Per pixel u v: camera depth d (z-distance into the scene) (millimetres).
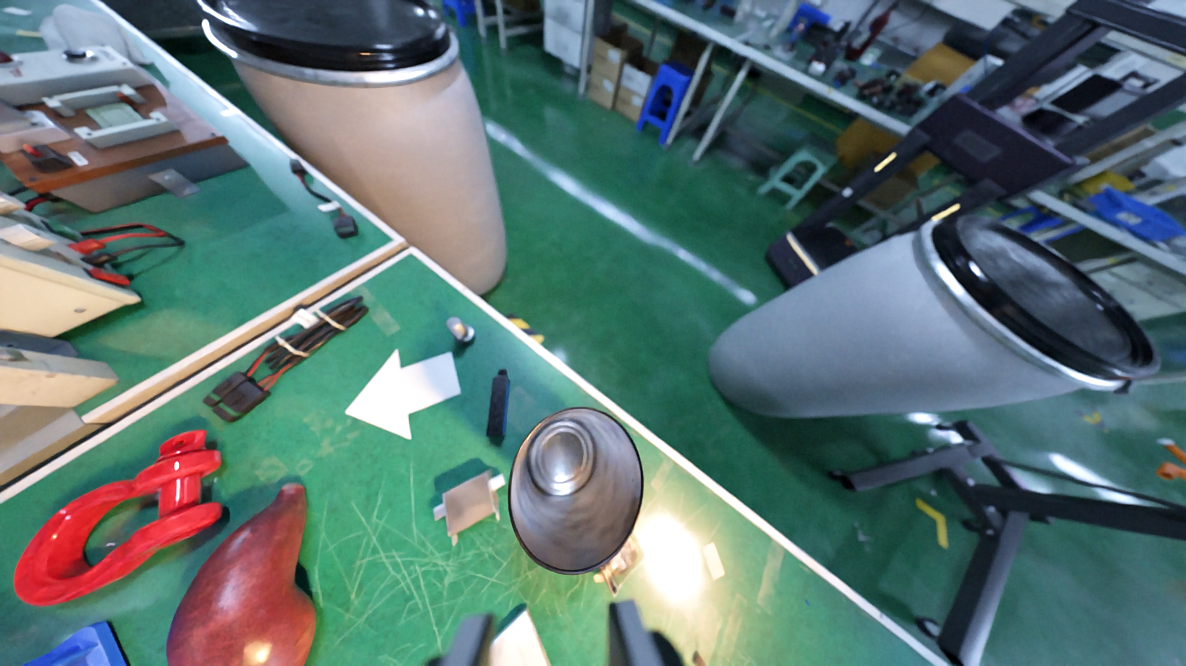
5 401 248
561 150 2014
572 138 2124
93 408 287
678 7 1720
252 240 412
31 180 336
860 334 663
